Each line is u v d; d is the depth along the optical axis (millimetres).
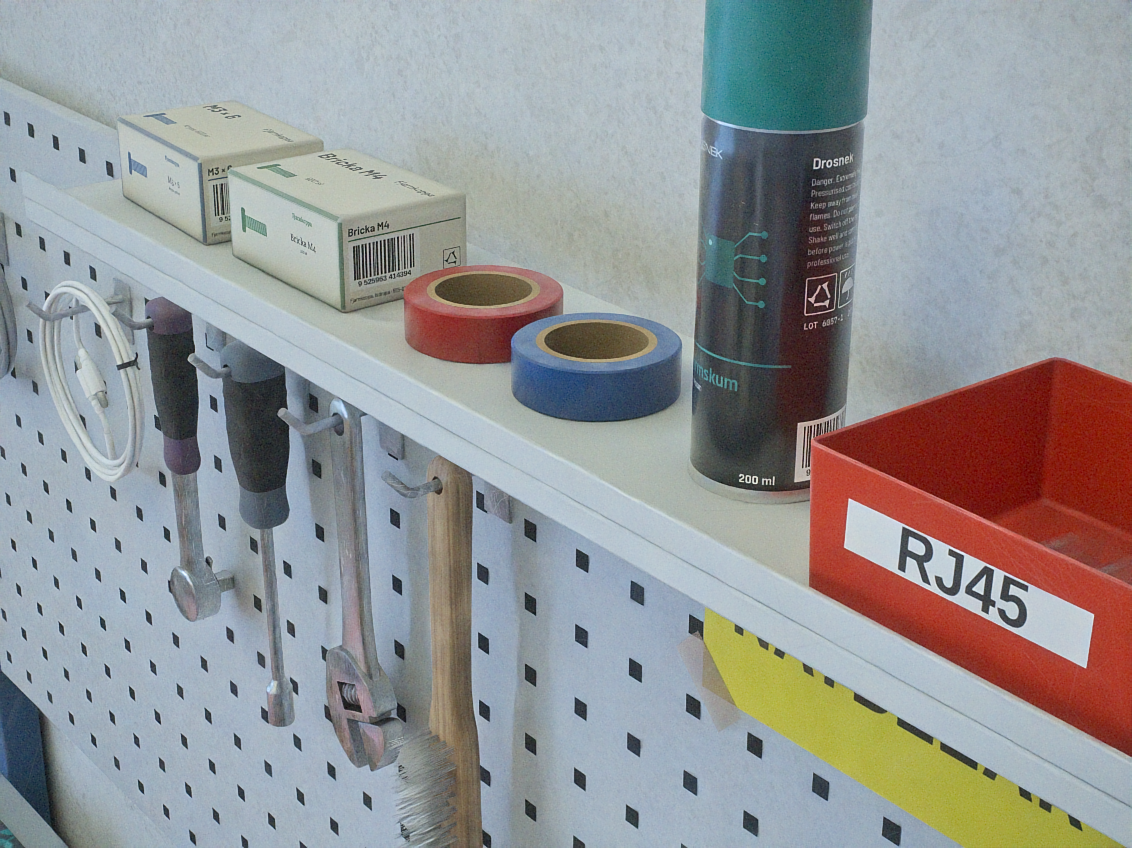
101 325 1146
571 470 622
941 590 517
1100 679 482
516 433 644
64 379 1240
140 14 1158
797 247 591
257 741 1189
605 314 731
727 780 816
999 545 497
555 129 860
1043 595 489
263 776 1195
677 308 822
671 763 845
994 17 652
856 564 543
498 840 982
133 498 1254
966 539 506
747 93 576
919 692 518
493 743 963
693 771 833
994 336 685
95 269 1215
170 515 1213
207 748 1255
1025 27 642
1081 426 606
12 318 1292
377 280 790
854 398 750
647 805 868
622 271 846
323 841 1148
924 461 580
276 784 1182
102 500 1297
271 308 759
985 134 667
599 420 684
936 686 512
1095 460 604
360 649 989
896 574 531
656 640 832
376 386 708
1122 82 617
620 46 811
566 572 875
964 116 672
